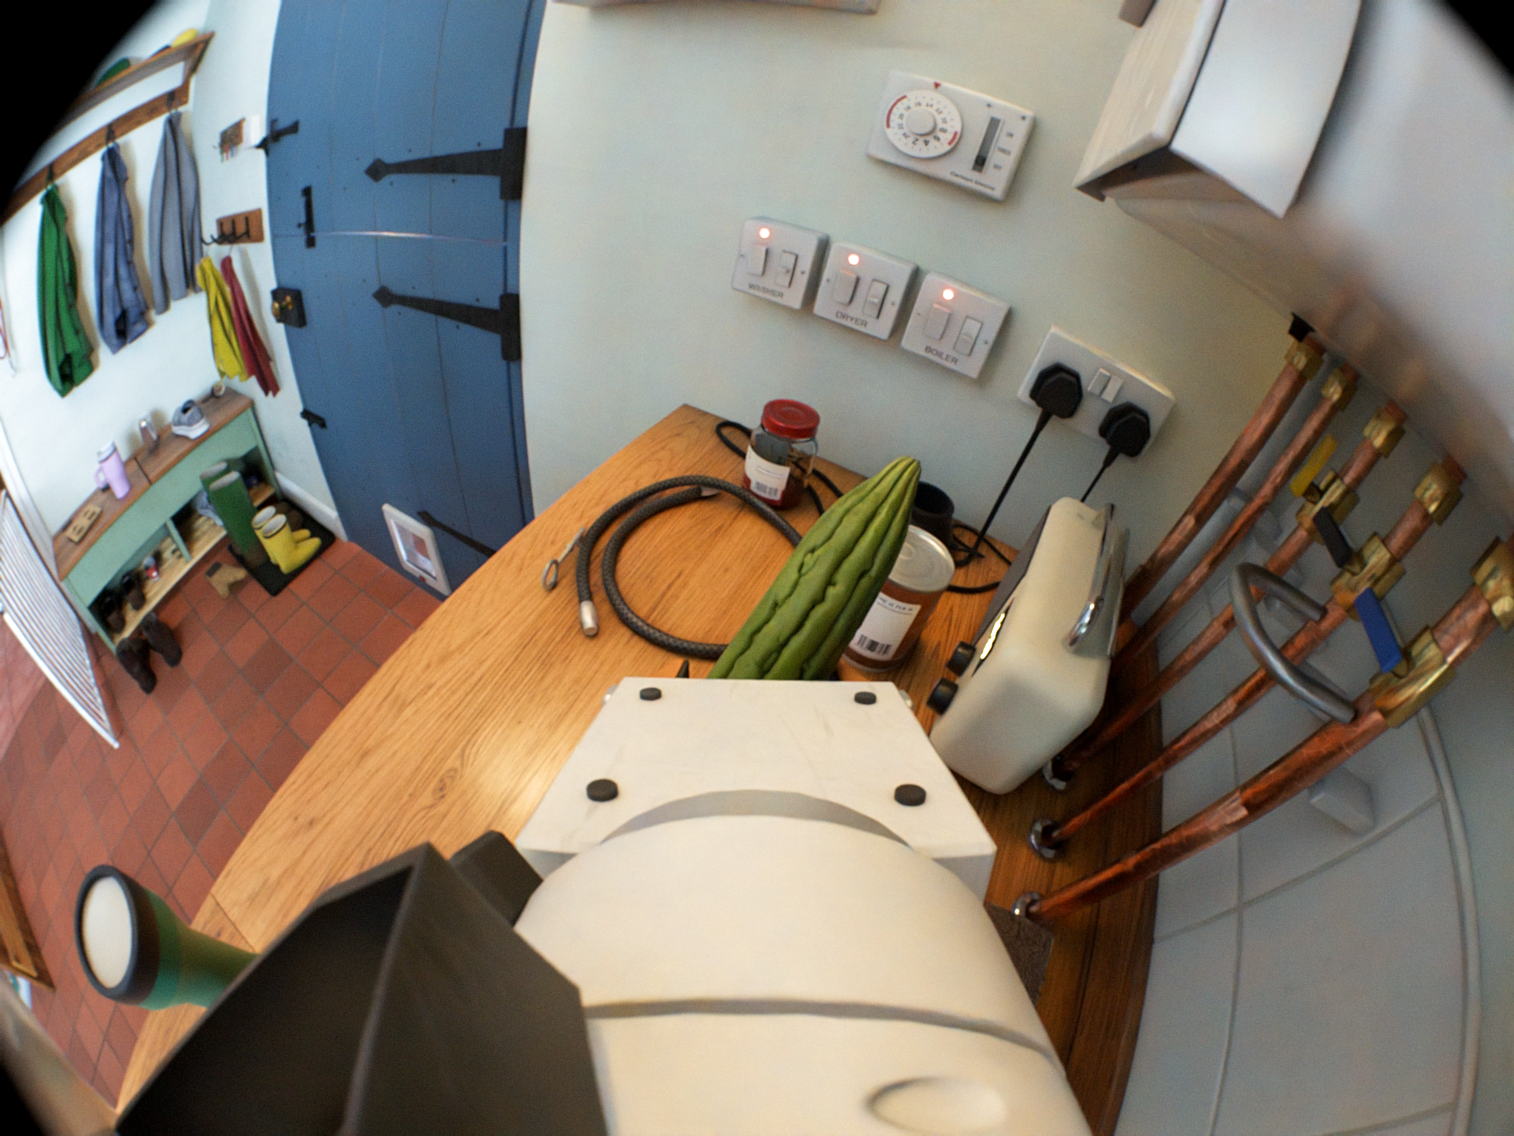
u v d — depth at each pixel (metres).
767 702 0.147
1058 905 0.350
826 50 0.345
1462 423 0.062
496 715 0.395
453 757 0.365
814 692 0.155
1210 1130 0.165
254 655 1.179
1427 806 0.146
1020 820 0.442
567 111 0.449
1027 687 0.345
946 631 0.558
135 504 0.860
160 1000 0.088
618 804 0.095
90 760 0.713
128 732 0.845
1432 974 0.098
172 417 1.002
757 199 0.492
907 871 0.061
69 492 0.654
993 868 0.410
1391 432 0.173
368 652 1.312
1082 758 0.444
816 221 0.492
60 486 0.600
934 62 0.327
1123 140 0.088
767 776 0.109
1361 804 0.183
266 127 0.454
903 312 0.534
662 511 0.573
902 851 0.065
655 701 0.143
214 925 0.216
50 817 0.506
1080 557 0.425
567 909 0.053
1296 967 0.185
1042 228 0.416
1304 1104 0.123
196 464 1.074
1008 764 0.395
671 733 0.125
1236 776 0.321
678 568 0.529
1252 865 0.263
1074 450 0.563
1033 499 0.626
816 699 0.150
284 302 0.789
